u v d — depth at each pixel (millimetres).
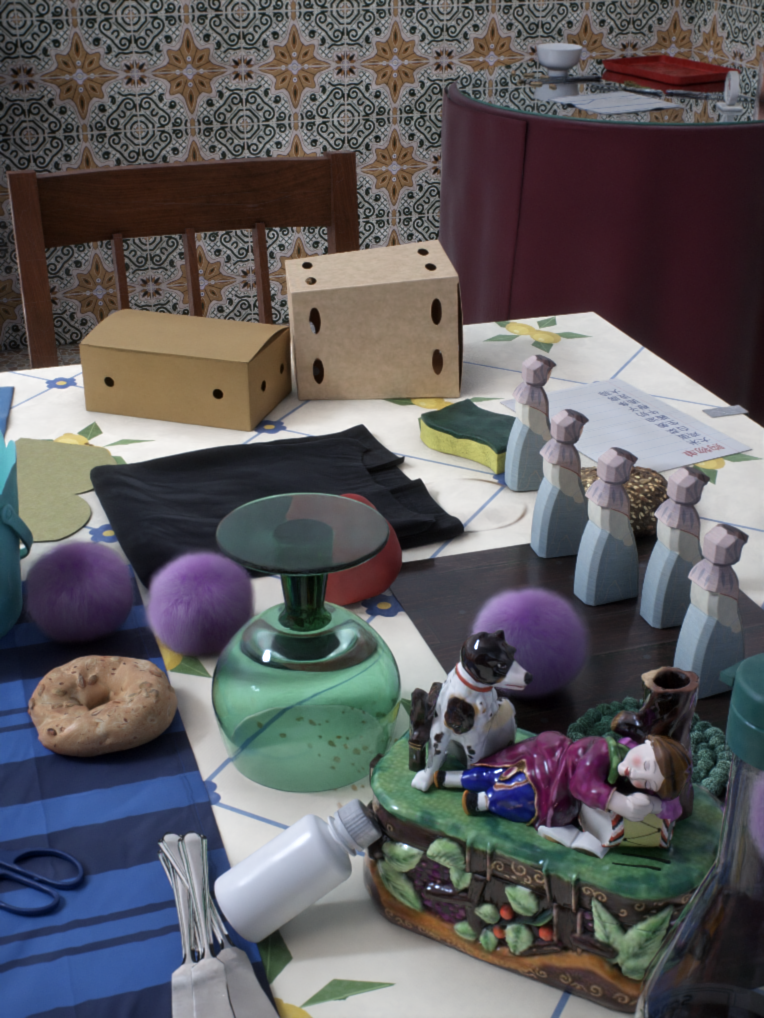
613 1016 669
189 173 1581
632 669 945
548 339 1562
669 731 661
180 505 1144
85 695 878
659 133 2792
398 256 1412
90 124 3532
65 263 3666
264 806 811
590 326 1604
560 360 1501
